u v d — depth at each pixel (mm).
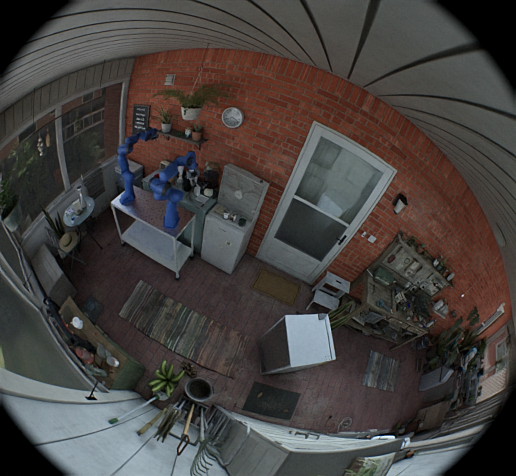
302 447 425
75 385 515
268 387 1885
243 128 1920
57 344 772
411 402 1624
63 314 996
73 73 678
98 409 443
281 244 2760
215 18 345
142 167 2726
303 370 2113
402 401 1691
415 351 2476
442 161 1128
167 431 554
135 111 2133
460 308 1857
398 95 647
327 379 2057
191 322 2219
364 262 2368
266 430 821
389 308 1963
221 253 2541
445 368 1461
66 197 1868
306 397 1848
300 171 2011
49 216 1486
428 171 1304
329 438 736
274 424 1416
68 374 553
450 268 1587
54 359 522
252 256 3120
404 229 1836
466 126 208
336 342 2465
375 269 2296
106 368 950
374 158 1569
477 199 969
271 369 1727
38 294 1010
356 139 1537
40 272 1278
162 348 1895
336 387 1975
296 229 2510
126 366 1134
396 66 281
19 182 1373
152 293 2295
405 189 1575
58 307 1540
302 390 1915
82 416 244
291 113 1634
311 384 1986
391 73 395
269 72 1398
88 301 1855
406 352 2456
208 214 2261
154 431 681
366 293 2146
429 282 1977
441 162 1143
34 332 478
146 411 1025
